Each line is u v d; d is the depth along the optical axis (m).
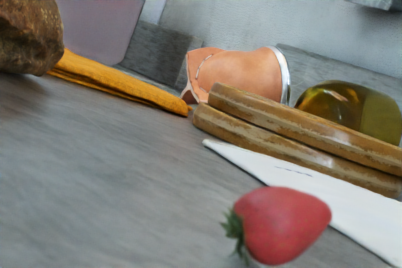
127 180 0.363
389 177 0.740
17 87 0.571
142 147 0.494
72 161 0.360
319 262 0.332
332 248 0.377
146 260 0.241
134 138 0.524
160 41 1.499
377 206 0.531
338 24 1.217
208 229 0.320
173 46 1.466
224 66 0.986
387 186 0.739
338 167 0.713
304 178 0.562
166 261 0.248
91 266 0.215
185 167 0.474
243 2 1.393
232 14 1.407
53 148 0.376
